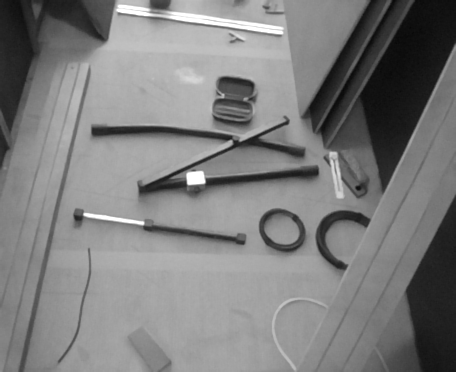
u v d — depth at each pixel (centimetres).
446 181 82.4
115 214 136.3
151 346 116.2
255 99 165.2
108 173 143.5
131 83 163.9
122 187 141.3
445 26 114.8
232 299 125.9
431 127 82.0
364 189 147.2
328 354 91.3
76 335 116.7
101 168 144.2
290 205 143.3
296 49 173.7
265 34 184.1
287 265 132.6
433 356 115.1
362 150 157.3
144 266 128.6
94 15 165.7
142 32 178.4
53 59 166.9
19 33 151.7
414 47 130.9
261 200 143.3
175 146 151.2
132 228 134.4
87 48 171.2
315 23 159.4
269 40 182.4
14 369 107.5
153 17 183.1
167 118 157.0
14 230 126.2
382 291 87.4
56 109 149.6
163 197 140.7
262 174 144.9
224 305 124.8
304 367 92.8
